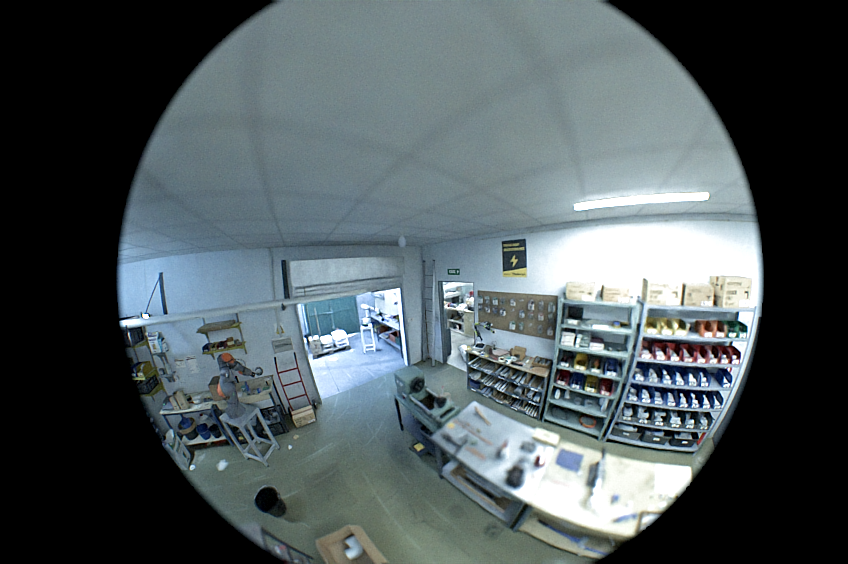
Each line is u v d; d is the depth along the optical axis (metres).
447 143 0.616
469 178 0.940
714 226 0.655
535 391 2.375
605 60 0.159
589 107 0.334
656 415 0.995
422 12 0.137
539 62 0.234
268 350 2.129
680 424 0.670
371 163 0.707
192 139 0.182
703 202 0.577
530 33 0.163
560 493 0.628
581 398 1.860
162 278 0.897
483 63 0.266
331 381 3.350
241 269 1.876
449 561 0.480
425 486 1.327
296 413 2.049
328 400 2.731
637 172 0.610
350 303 6.220
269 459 1.217
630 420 1.176
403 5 0.117
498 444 1.206
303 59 0.179
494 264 2.939
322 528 0.627
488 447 1.191
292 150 0.484
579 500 0.519
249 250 1.953
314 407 2.386
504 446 1.060
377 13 0.126
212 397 1.207
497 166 0.800
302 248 2.550
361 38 0.176
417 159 0.721
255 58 0.112
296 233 1.710
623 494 0.388
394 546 0.613
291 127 0.373
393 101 0.383
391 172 0.811
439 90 0.357
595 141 0.489
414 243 3.769
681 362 0.848
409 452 1.812
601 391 1.511
